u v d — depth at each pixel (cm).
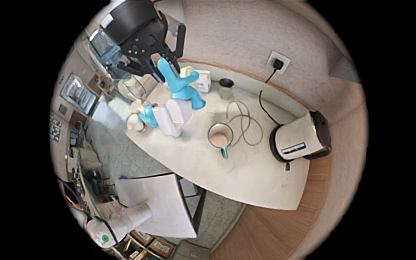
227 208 93.0
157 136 37.2
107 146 128.7
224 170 31.6
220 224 83.5
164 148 35.3
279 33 13.3
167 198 29.9
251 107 40.4
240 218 75.5
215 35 25.1
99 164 104.3
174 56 12.0
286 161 28.7
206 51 34.2
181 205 28.9
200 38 28.2
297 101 31.4
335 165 13.3
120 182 31.0
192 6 13.4
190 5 12.9
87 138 140.5
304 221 13.5
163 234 21.9
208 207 94.8
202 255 45.5
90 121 167.0
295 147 21.1
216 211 92.1
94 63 63.9
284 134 26.4
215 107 41.0
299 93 28.2
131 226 12.3
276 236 21.3
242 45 25.2
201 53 36.1
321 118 13.4
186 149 34.9
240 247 35.5
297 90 27.8
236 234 57.0
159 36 7.3
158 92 46.8
